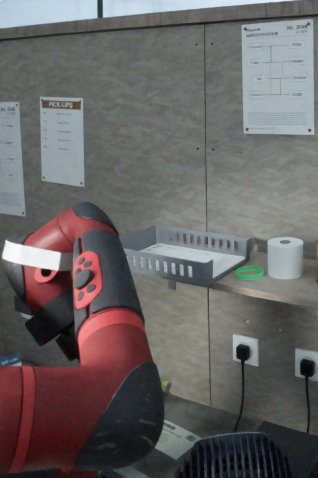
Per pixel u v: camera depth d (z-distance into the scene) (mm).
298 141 1330
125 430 519
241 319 1451
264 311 1417
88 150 1648
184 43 1455
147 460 1280
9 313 1902
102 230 807
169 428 1412
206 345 1512
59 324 833
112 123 1594
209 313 1497
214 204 1457
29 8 2281
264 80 1353
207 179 1460
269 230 1388
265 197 1385
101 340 615
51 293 841
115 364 575
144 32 1512
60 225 854
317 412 1373
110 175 1616
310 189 1327
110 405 521
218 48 1409
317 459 1111
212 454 833
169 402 1539
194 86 1452
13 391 482
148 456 1296
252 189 1400
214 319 1491
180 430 1403
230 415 1480
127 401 533
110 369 563
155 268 1198
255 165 1390
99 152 1628
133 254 1220
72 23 1618
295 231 1355
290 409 1409
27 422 471
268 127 1359
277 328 1404
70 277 884
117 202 1613
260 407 1450
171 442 1351
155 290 1577
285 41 1318
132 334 633
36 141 1751
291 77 1320
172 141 1501
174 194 1514
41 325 841
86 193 1668
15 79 1773
